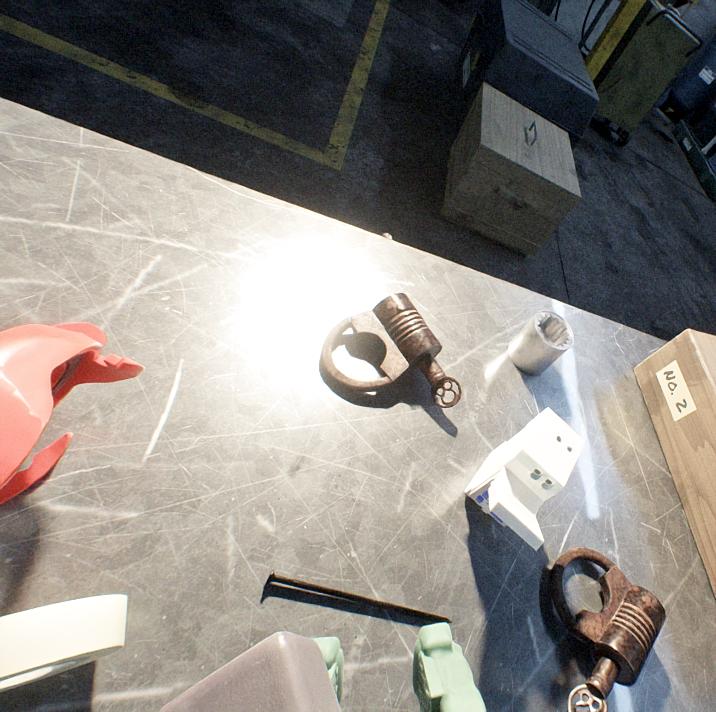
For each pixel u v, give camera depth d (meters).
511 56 1.924
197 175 0.360
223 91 1.648
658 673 0.335
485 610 0.294
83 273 0.277
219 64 1.718
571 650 0.309
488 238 2.016
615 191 3.152
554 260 2.214
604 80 3.264
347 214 1.638
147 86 1.474
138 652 0.203
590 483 0.402
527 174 1.709
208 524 0.241
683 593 0.389
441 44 2.976
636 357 0.553
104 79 1.401
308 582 0.247
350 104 2.032
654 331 2.355
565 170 1.865
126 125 1.351
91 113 1.311
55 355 0.163
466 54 2.481
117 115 1.354
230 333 0.304
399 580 0.277
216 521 0.244
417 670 0.206
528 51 1.957
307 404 0.306
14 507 0.208
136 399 0.255
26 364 0.152
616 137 3.871
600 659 0.299
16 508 0.208
